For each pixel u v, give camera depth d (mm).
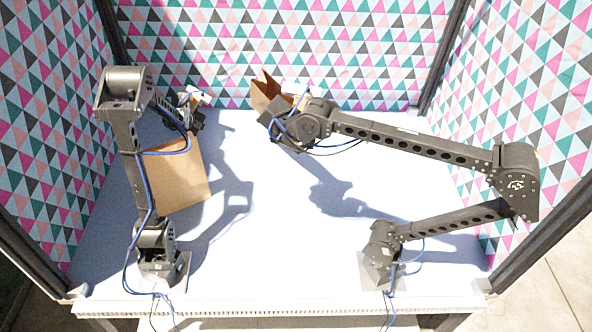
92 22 1162
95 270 1038
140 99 726
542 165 883
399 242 912
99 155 1219
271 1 1230
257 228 1158
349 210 1222
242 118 1519
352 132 754
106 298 985
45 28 921
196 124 1309
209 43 1336
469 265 1101
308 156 1385
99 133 1218
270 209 1211
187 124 1170
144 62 1384
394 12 1271
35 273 867
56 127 974
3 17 775
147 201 848
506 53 1024
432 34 1336
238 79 1454
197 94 1276
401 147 722
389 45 1364
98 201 1201
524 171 611
